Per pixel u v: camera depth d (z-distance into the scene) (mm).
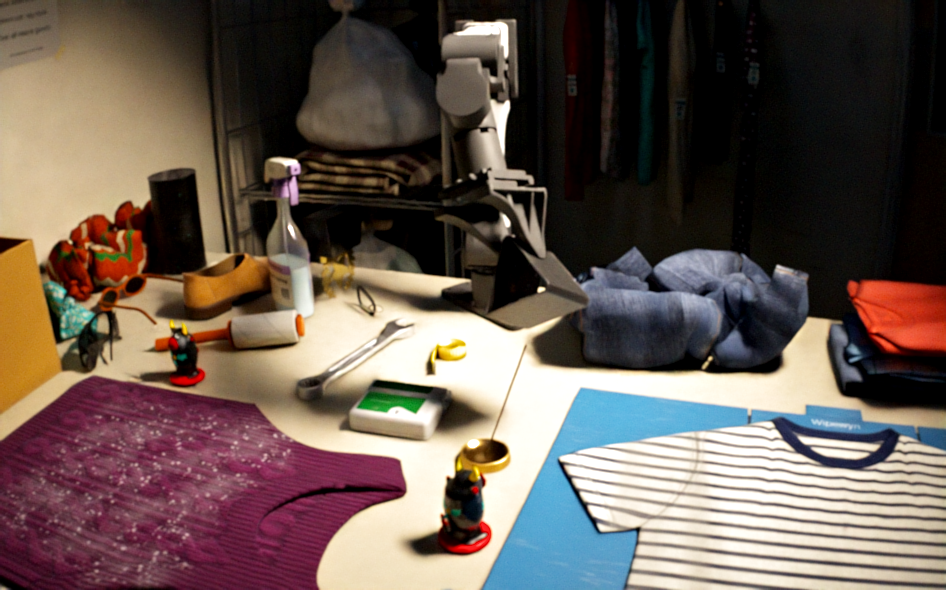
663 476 819
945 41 4428
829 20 2141
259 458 861
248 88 2204
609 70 1931
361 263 2184
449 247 1936
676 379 1051
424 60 2277
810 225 2401
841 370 1007
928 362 951
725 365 1062
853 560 661
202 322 1256
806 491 773
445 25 1733
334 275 1331
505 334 1199
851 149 2264
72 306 1241
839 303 2456
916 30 2107
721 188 2462
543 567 698
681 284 1134
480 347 1159
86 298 1354
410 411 939
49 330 1052
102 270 1357
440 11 1719
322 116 1993
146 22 1733
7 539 685
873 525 705
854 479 783
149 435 899
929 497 735
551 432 938
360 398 972
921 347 903
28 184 1454
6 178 1389
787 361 1086
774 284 1021
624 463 846
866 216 2322
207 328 1234
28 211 1464
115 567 668
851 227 2353
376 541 751
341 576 700
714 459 843
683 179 1993
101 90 1628
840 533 701
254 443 889
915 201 2309
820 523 720
